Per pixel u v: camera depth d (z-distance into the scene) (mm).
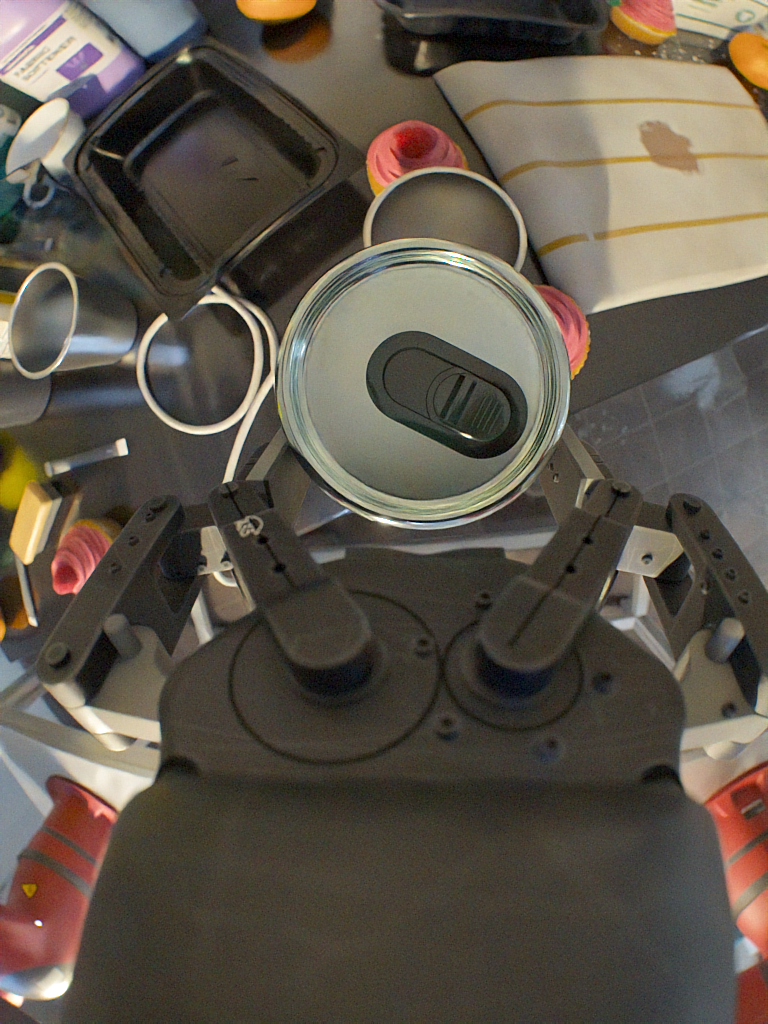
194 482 309
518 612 56
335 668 51
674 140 203
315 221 257
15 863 909
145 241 228
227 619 1377
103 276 275
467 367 112
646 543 90
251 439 297
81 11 101
